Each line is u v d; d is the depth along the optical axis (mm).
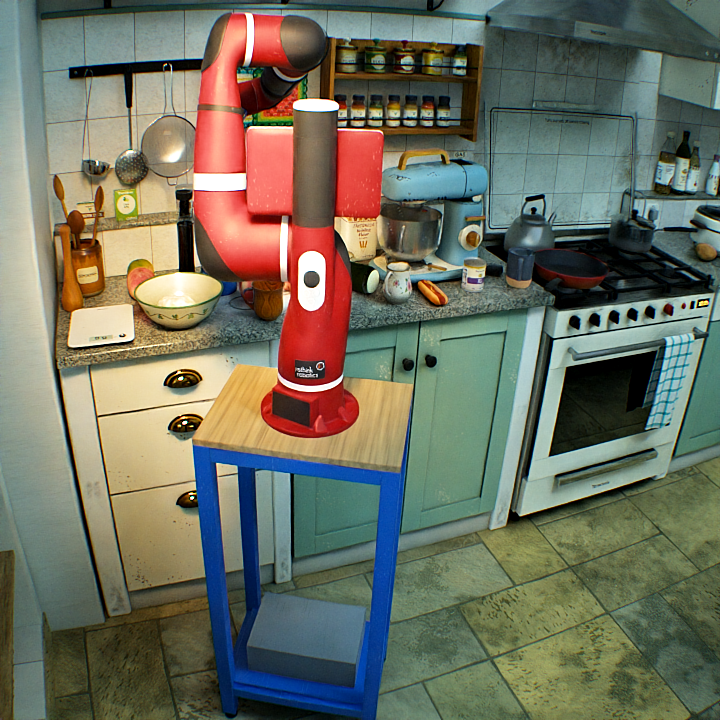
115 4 1799
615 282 2342
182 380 1761
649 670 1928
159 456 1858
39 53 1777
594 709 1812
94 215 1992
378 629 1518
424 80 2139
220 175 1308
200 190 1342
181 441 1863
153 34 1872
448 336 2040
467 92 2273
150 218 2061
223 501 1999
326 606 1837
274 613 1805
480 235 2151
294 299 1331
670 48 1941
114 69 1868
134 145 1996
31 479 1734
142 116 1967
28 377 1617
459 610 2167
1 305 1518
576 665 1960
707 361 2575
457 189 2036
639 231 2476
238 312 1874
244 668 1753
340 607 1837
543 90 2413
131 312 1806
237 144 1311
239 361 1825
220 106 1271
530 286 2147
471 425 2237
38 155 1702
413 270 2102
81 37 1798
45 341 1598
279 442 1367
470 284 2066
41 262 1603
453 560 2370
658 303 2260
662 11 2023
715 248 2540
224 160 1303
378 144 1255
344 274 1366
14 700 1609
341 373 1414
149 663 1910
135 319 1812
